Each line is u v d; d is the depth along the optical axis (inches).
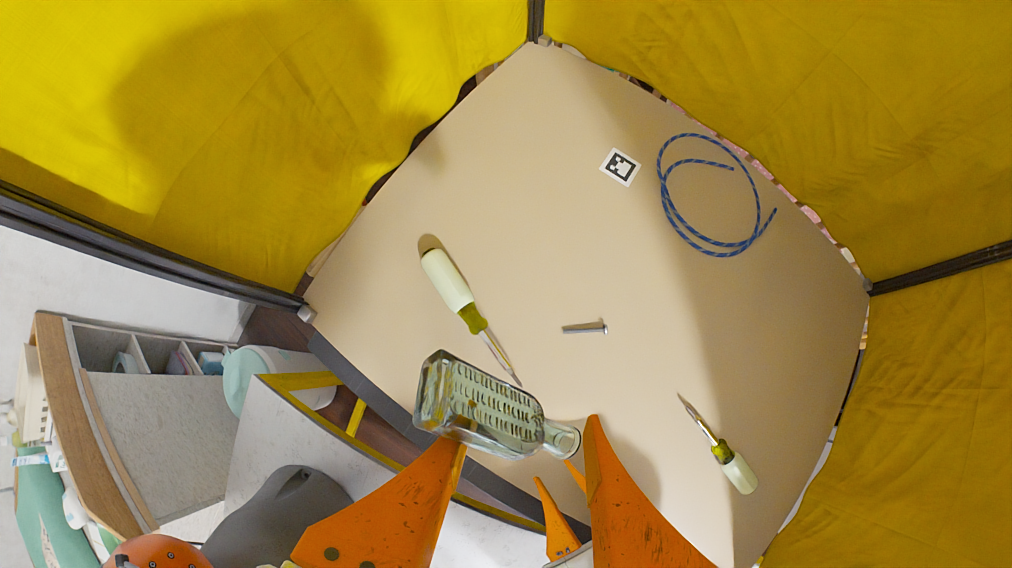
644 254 16.46
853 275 15.77
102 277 18.42
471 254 16.66
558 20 18.03
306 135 11.18
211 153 7.56
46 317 10.76
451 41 15.14
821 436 13.51
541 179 17.48
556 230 16.83
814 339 15.00
